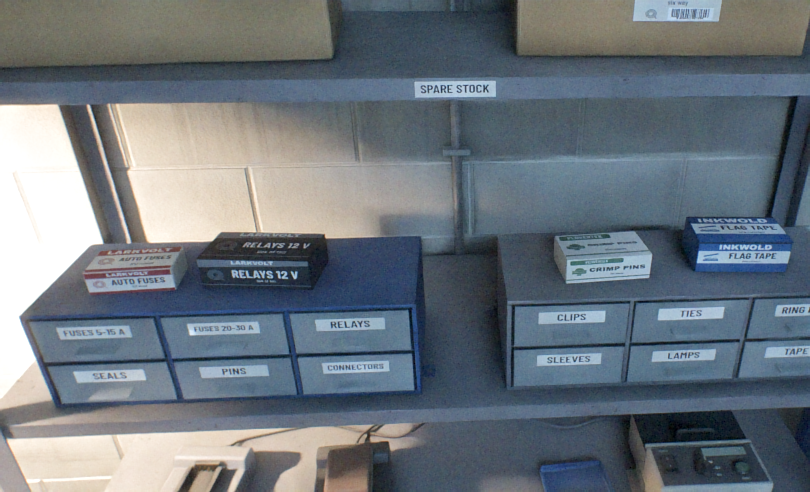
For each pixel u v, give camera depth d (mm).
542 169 1439
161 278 1016
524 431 1521
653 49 898
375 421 1055
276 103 1333
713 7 872
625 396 1079
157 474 1404
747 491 1262
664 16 877
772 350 1083
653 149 1433
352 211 1459
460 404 1060
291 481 1389
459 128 1362
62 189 1392
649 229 1531
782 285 1051
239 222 1455
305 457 1448
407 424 1539
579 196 1475
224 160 1384
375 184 1431
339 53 914
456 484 1384
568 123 1392
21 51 818
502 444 1485
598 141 1416
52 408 1048
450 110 1348
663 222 1521
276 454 1455
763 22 883
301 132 1365
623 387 1099
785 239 1066
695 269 1085
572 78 809
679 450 1328
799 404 1095
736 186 1489
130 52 836
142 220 1437
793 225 1483
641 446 1374
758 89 830
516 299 1011
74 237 1446
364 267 1095
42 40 816
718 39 893
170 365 1028
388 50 933
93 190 1361
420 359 1072
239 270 1017
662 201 1494
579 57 899
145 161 1374
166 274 1014
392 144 1389
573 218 1501
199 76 798
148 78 788
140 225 1443
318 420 1046
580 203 1484
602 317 1030
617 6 870
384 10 1261
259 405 1056
